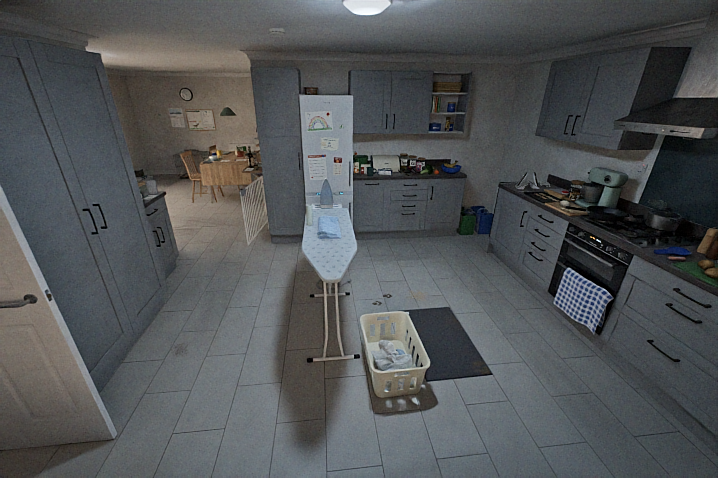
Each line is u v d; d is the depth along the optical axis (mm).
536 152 3882
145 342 2525
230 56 4260
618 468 1682
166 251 3322
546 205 2911
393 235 4367
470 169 4638
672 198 2387
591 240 2432
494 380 2201
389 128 3971
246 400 2048
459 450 1764
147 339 2556
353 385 2158
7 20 2095
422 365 2311
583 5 1822
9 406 1627
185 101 7297
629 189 2726
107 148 2199
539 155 3831
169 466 1682
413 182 4016
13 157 1524
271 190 3862
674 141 2359
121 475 1640
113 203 2239
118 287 2241
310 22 2275
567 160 3399
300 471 1661
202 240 4308
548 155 3680
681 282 1829
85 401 1667
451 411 1983
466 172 4651
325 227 2316
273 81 3388
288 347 2481
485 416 1953
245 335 2603
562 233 2727
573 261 2616
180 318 2799
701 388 1760
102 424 1748
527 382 2187
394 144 4369
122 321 2271
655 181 2504
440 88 4068
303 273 3518
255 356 2394
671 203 2396
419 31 2569
